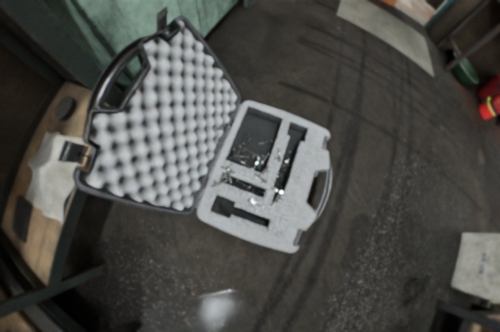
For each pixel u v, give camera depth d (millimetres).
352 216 550
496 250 314
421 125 657
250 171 490
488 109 658
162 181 365
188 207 452
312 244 527
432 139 643
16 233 279
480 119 726
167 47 294
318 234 535
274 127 572
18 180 325
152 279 482
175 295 474
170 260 502
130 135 285
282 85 661
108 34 278
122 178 296
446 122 679
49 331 231
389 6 949
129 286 470
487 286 285
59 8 190
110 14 253
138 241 510
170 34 292
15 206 305
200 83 392
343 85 678
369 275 498
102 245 497
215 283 490
